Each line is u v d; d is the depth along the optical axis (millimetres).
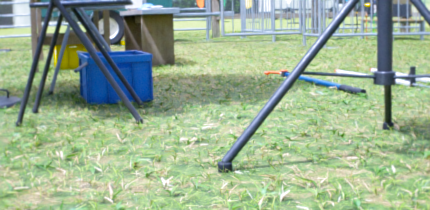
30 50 8534
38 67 4791
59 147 1965
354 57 5631
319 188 1440
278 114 2397
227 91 3305
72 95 3160
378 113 2484
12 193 1435
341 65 4534
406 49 6620
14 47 9406
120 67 3290
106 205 1345
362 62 4801
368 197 1357
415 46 7353
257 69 4472
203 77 3852
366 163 1646
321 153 1749
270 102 1616
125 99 2352
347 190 1417
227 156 1610
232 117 2468
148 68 2950
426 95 2990
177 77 4119
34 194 1380
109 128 2286
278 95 1616
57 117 2520
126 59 2905
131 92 2755
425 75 1600
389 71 1671
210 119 2379
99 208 1324
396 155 1696
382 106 2594
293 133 2111
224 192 1405
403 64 4761
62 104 2961
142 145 1971
